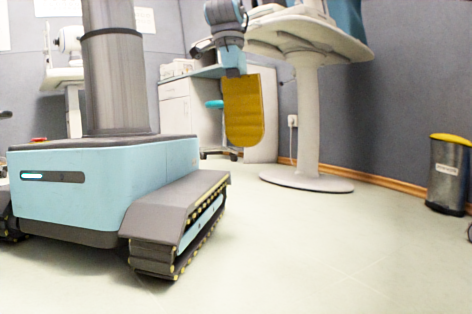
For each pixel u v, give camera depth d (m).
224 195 0.842
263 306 0.377
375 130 1.044
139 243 0.478
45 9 2.566
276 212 0.795
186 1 2.557
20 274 0.573
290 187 1.123
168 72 2.753
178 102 2.649
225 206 0.838
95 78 0.643
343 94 1.213
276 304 0.374
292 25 0.766
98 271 0.557
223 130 2.198
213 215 0.777
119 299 0.457
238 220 0.758
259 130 0.528
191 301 0.424
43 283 0.531
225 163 1.986
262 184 1.210
